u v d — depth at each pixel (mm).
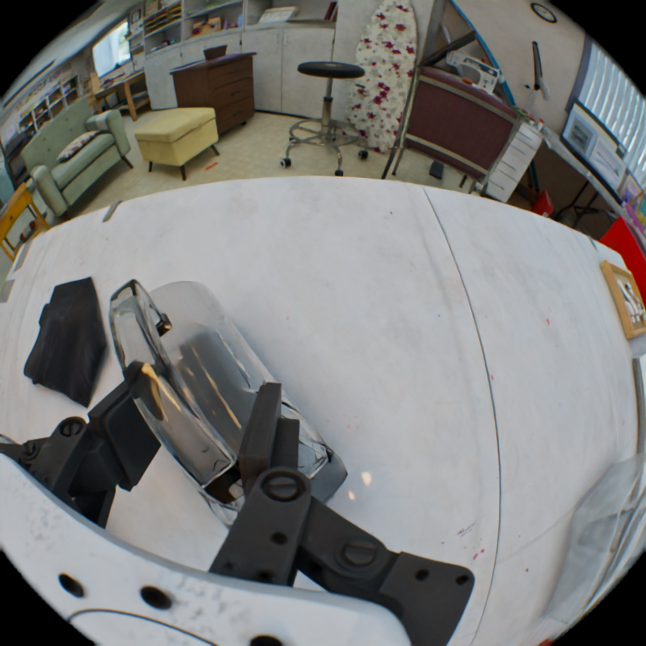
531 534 138
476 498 163
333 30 938
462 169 899
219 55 1065
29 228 929
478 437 186
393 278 245
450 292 244
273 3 878
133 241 248
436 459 179
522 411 196
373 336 219
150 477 155
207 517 148
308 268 242
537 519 146
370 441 184
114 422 57
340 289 235
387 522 157
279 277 236
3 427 118
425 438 186
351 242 259
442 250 266
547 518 144
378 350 214
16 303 198
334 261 248
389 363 210
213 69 995
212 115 1183
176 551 129
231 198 279
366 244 260
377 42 881
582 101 547
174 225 259
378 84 1156
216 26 1035
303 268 242
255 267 239
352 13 748
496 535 145
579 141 814
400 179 1466
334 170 1447
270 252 247
